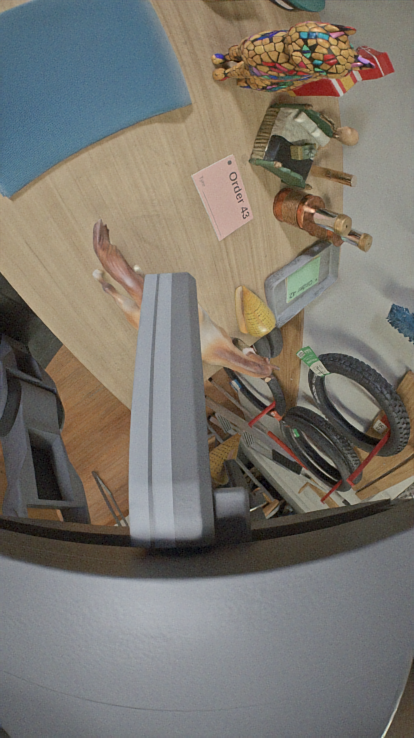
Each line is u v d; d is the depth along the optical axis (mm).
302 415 1158
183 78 152
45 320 261
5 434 480
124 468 2169
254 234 358
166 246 295
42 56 74
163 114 183
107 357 346
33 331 885
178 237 296
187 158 232
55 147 152
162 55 118
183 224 288
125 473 2229
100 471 1991
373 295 531
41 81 96
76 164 178
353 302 604
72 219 213
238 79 178
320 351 882
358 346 691
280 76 126
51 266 230
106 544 54
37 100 109
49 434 516
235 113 213
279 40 83
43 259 220
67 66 96
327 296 677
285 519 66
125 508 2696
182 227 290
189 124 203
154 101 160
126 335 344
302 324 857
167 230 282
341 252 532
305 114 199
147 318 56
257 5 82
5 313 771
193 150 228
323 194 376
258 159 257
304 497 2371
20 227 186
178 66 137
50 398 581
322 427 1056
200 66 151
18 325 830
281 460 1881
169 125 195
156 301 59
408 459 744
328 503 1984
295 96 219
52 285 243
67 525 63
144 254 286
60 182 182
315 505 2308
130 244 268
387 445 690
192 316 57
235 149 250
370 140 275
